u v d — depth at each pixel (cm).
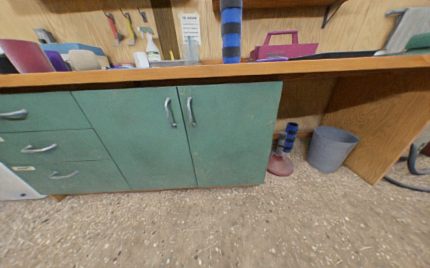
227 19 52.2
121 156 61.9
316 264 51.5
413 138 63.9
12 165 62.8
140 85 47.6
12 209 79.4
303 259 53.0
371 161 82.3
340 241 57.9
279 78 47.8
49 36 82.2
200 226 65.9
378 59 41.0
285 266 51.4
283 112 117.0
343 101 99.0
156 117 52.1
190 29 84.9
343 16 83.8
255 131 56.9
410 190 79.3
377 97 77.5
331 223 64.6
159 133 56.0
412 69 47.5
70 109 49.4
